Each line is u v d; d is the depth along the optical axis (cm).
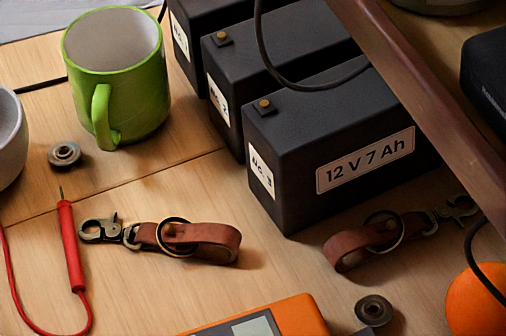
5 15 121.6
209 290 98.1
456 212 100.7
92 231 102.9
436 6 77.2
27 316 97.6
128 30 109.3
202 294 97.9
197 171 106.6
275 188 97.9
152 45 109.0
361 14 76.6
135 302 97.8
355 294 96.8
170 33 118.6
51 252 101.7
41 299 98.6
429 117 71.9
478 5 77.5
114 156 108.4
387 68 75.5
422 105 72.3
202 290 98.1
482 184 68.0
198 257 100.0
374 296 95.3
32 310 98.0
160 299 97.8
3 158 101.8
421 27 77.8
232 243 98.5
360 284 97.4
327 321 95.3
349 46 102.9
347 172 99.2
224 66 101.2
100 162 108.1
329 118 96.4
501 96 68.5
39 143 110.1
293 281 98.1
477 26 77.5
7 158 102.2
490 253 98.6
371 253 98.8
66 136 110.4
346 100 97.6
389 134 98.7
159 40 104.3
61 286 99.4
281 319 92.1
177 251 100.2
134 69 102.5
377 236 98.1
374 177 101.4
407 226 99.4
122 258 100.8
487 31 71.3
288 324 91.7
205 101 112.2
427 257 98.7
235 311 96.6
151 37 108.3
